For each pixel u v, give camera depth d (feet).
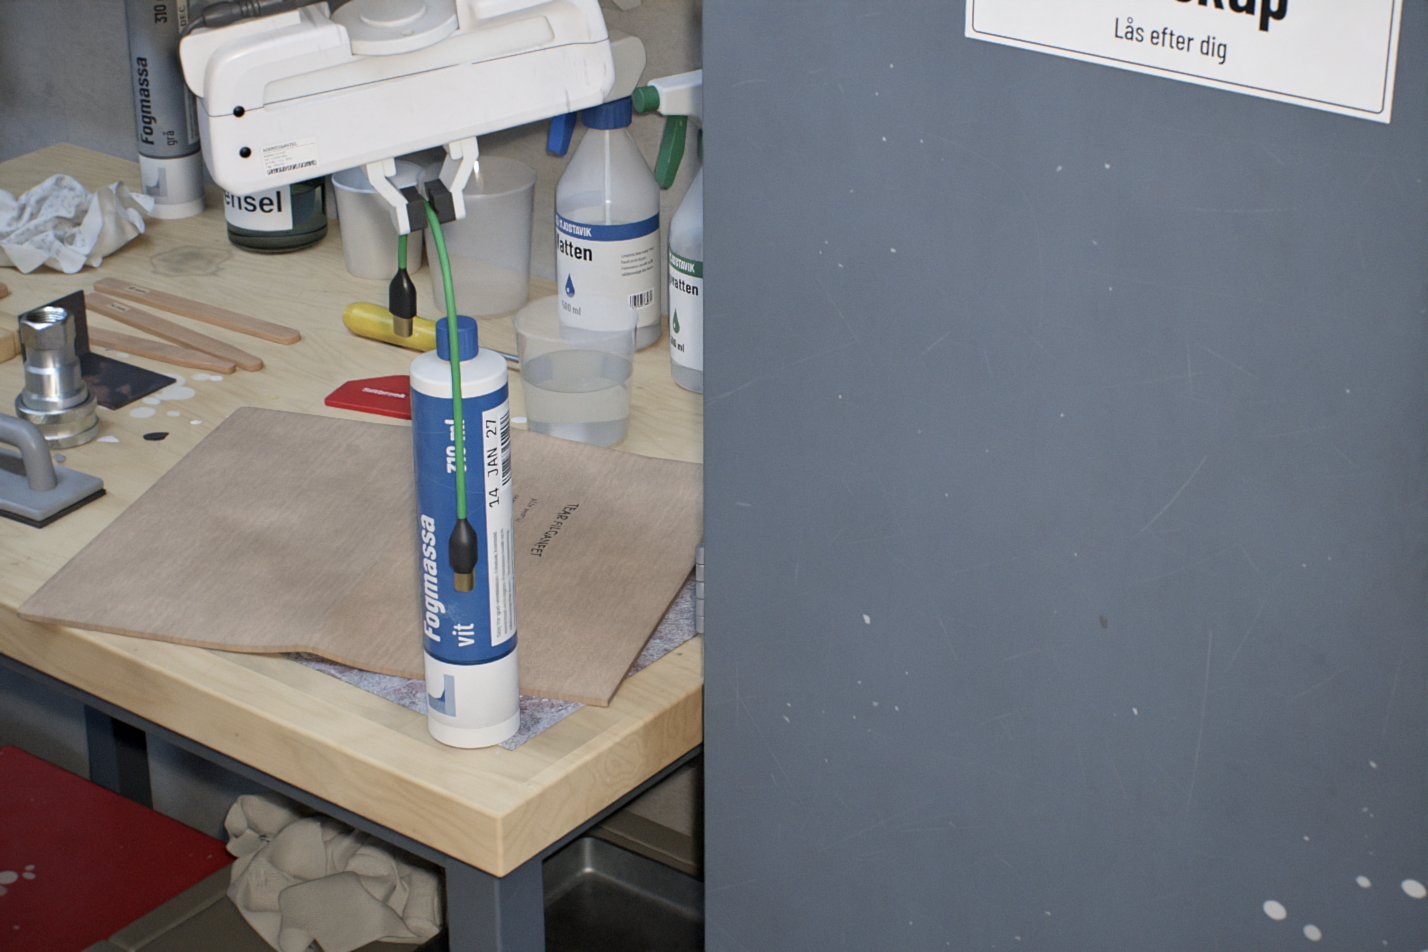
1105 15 3.803
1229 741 4.103
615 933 6.448
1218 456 3.942
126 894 7.228
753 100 4.237
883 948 4.700
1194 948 4.281
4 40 7.955
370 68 4.255
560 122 6.241
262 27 4.198
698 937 6.433
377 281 6.913
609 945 6.405
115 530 5.613
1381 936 4.055
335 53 4.212
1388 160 3.618
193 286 6.887
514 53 4.322
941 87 4.015
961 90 3.995
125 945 6.416
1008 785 4.400
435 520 4.683
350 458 5.923
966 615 4.332
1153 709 4.170
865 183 4.161
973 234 4.071
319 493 5.767
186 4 7.144
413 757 4.842
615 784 4.934
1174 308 3.901
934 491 4.285
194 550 5.530
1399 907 4.017
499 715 4.853
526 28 4.317
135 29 7.126
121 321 6.665
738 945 4.921
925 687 4.437
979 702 4.378
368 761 4.840
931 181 4.084
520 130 6.823
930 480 4.283
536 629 5.229
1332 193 3.686
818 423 4.383
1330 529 3.869
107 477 5.881
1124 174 3.875
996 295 4.084
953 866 4.535
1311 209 3.713
